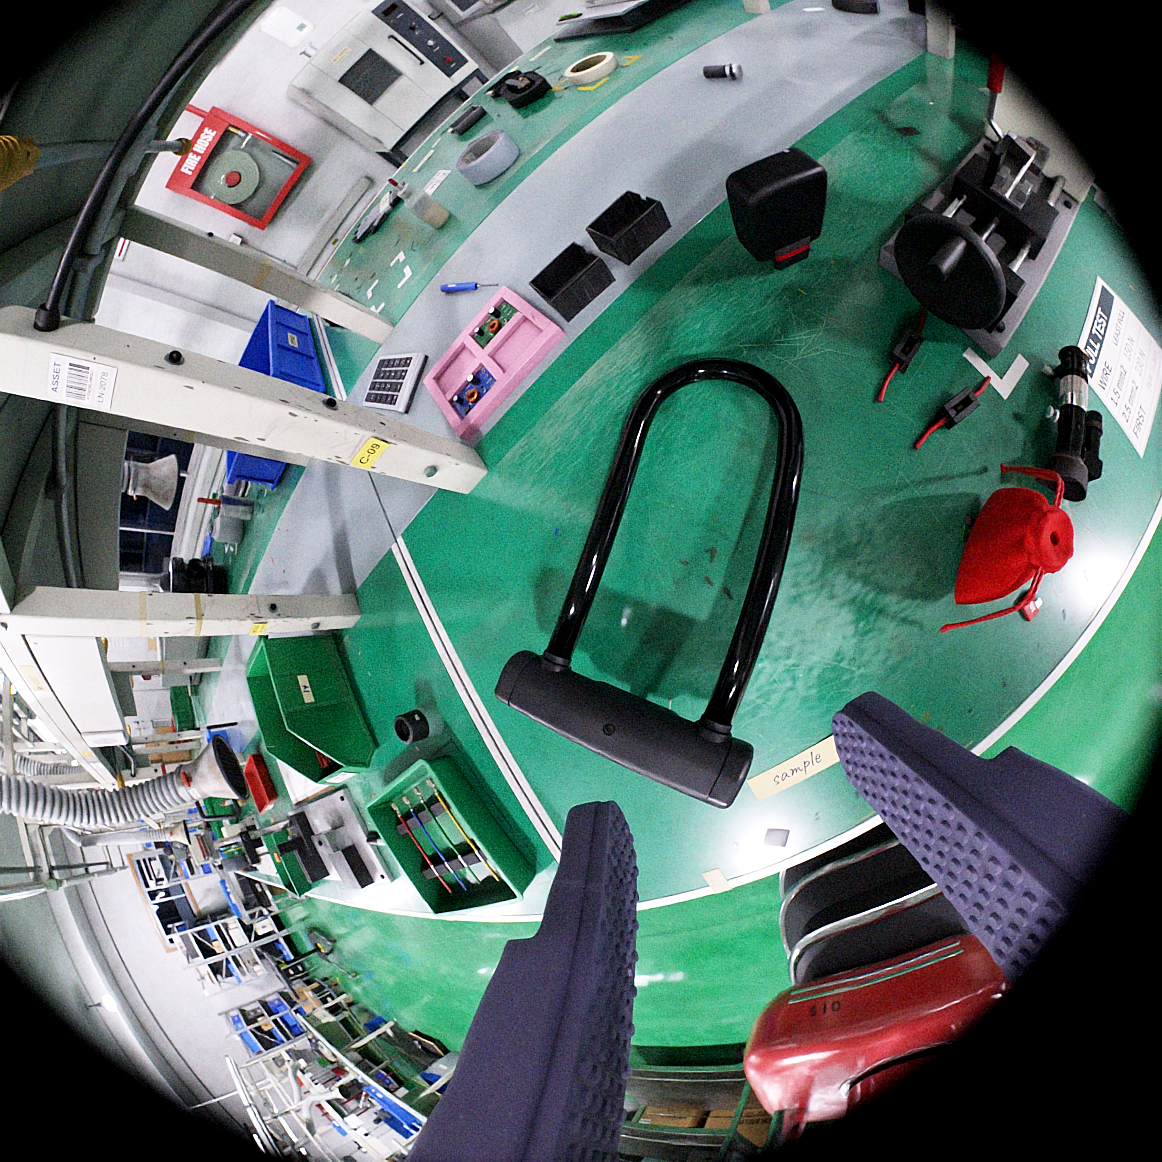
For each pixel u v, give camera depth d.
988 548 0.116
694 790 0.176
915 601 0.173
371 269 0.662
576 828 0.066
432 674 0.424
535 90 0.430
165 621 0.294
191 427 0.185
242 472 0.700
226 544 1.073
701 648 0.264
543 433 0.367
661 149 0.306
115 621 0.246
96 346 0.113
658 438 0.300
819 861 0.316
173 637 1.084
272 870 0.837
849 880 0.243
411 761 0.436
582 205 0.367
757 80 0.218
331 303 0.468
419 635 0.441
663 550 0.290
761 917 0.656
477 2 0.863
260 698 0.510
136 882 2.471
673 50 0.284
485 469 0.401
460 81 1.231
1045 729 0.286
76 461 0.366
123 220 0.195
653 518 0.297
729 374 0.253
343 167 1.740
